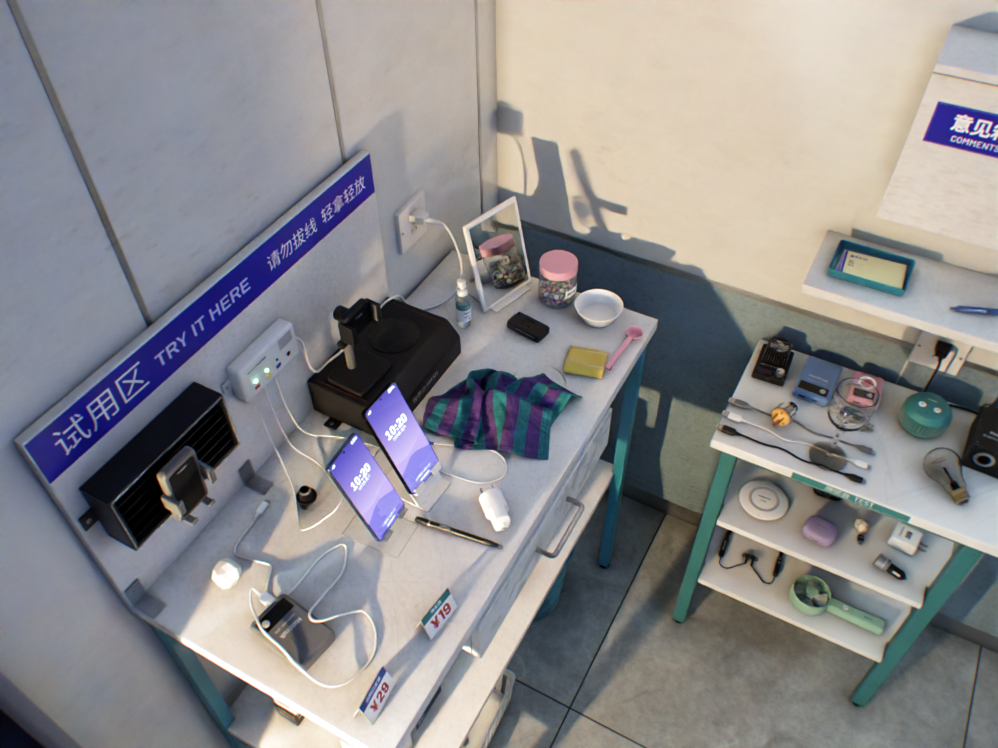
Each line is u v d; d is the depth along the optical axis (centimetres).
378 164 136.8
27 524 98.1
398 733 105.1
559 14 147.5
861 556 163.6
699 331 179.5
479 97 159.1
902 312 134.4
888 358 160.7
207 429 110.7
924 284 138.9
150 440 105.1
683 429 202.3
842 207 145.3
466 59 150.0
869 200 142.1
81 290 93.1
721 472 161.5
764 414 157.0
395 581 119.6
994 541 137.8
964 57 112.3
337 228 129.3
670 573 215.7
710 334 178.5
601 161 163.4
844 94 132.7
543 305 159.0
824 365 162.6
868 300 136.4
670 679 196.7
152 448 104.2
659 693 194.5
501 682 189.7
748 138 145.4
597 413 140.5
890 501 143.4
